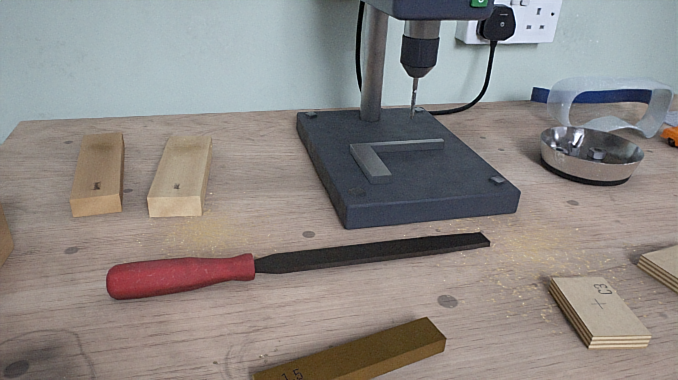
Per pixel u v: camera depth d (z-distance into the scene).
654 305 0.378
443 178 0.492
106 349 0.317
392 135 0.584
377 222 0.452
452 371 0.314
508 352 0.330
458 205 0.466
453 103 0.777
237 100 0.736
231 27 0.688
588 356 0.330
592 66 0.860
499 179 0.488
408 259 0.415
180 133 0.625
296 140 0.622
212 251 0.412
